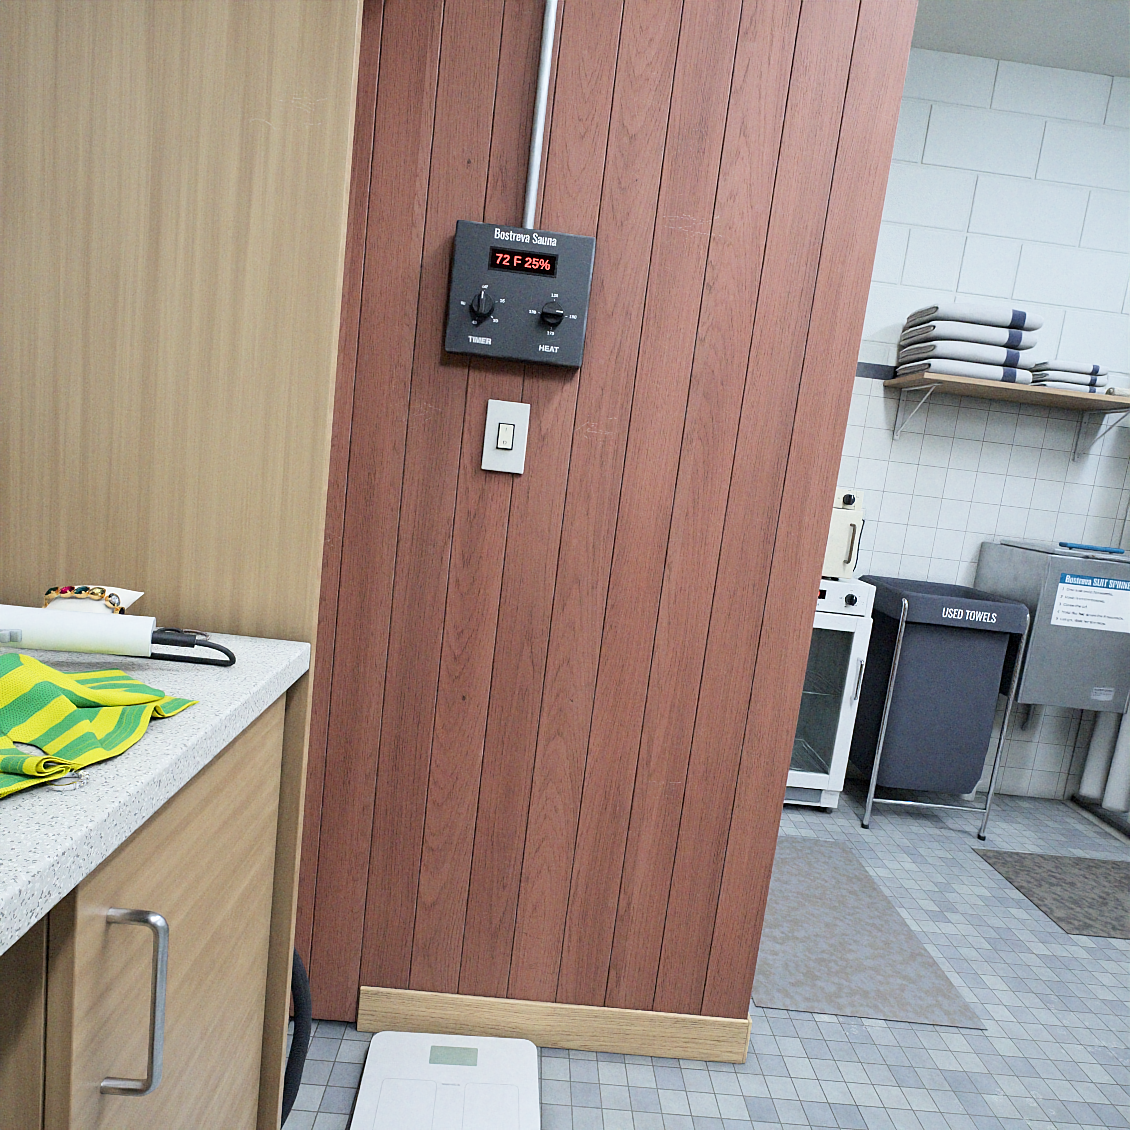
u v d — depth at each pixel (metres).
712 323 1.265
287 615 0.851
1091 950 1.986
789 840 2.386
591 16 1.193
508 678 1.345
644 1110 1.329
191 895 0.647
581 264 1.203
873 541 2.847
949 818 2.712
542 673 1.345
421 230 1.233
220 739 0.614
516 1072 1.345
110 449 0.820
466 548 1.309
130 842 0.529
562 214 1.235
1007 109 2.640
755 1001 1.634
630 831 1.392
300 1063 1.171
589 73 1.205
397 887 1.396
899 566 2.863
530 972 1.428
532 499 1.300
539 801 1.379
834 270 1.258
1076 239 2.711
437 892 1.400
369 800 1.371
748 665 1.352
